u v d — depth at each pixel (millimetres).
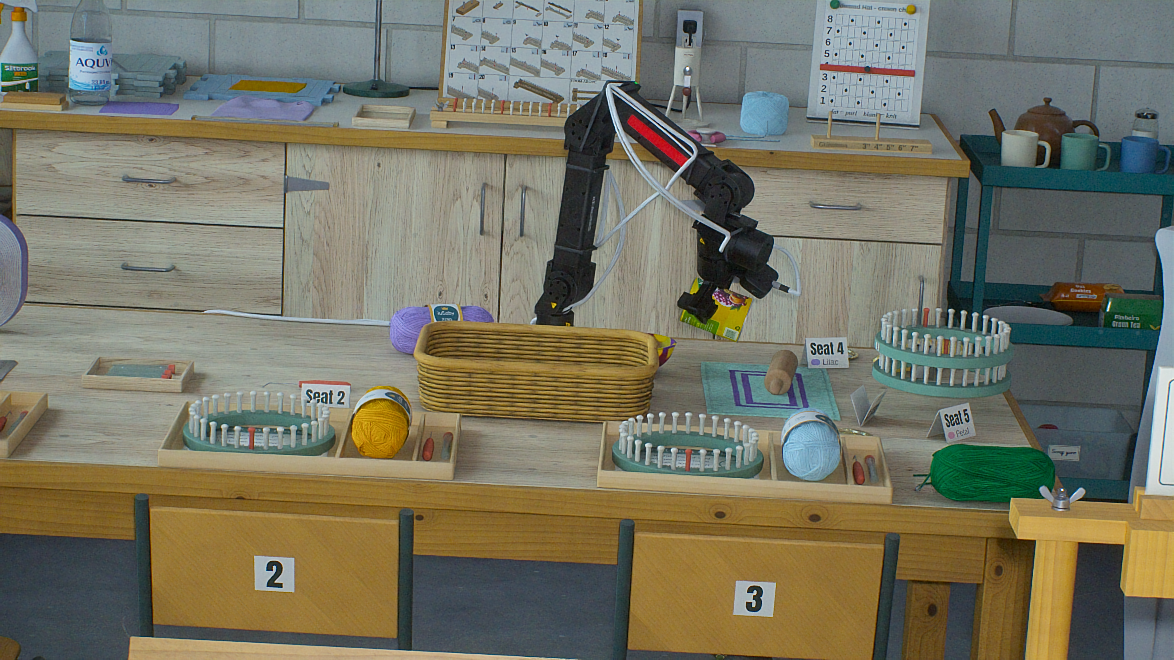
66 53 6033
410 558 3328
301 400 3797
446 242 5616
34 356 4134
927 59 6108
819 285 5629
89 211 5609
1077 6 6076
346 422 3783
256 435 3758
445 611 5295
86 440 3709
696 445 3815
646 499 3594
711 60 6114
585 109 4165
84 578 5376
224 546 3333
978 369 4001
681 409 4024
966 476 3599
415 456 3637
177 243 5623
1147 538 1722
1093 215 6190
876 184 5577
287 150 5574
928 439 3931
